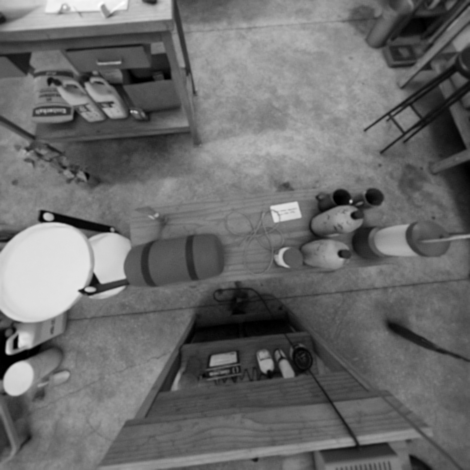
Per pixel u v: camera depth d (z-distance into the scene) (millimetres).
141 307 1271
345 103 1644
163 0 721
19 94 1670
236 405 478
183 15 1887
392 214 1416
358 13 1890
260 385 540
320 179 1482
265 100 1652
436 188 1463
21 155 983
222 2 1928
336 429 378
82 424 1124
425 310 1265
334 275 1317
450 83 1387
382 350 1211
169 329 1240
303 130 1583
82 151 1541
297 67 1735
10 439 1030
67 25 692
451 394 1156
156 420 441
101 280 1194
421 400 1149
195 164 1513
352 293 1290
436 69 1417
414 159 1520
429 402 1147
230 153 1535
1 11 709
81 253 840
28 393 1160
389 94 1665
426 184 1471
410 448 1096
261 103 1645
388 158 1522
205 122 1602
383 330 1237
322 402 446
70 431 1117
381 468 354
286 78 1707
